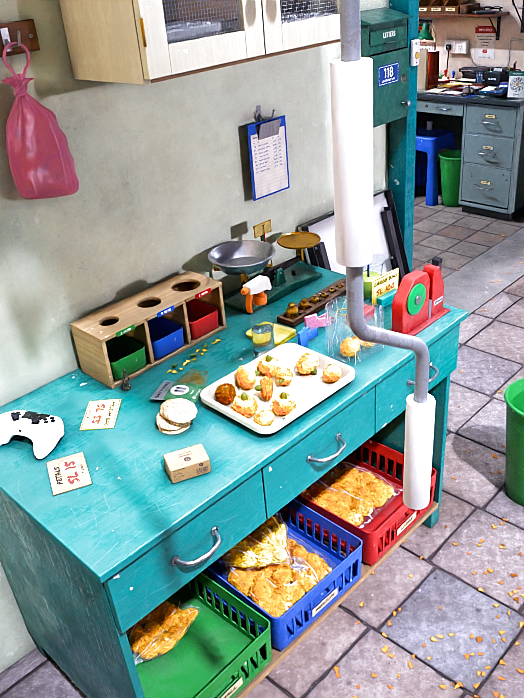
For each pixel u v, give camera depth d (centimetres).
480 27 457.1
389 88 213.1
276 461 141.8
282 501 148.1
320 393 148.9
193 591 189.5
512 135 414.0
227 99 180.9
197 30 135.7
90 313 170.7
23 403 160.2
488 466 242.4
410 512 211.6
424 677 174.7
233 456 137.5
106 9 130.6
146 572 123.2
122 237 170.6
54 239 157.2
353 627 189.6
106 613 124.6
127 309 167.9
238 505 137.0
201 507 126.6
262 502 142.7
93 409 155.3
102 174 161.0
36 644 188.8
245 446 140.0
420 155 504.8
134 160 166.1
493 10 431.2
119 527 122.6
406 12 212.5
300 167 209.5
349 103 44.4
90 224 162.8
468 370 296.6
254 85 186.1
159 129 168.5
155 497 128.8
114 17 129.9
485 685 171.3
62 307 164.3
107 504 128.1
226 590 175.5
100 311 168.2
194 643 177.0
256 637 174.0
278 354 167.2
